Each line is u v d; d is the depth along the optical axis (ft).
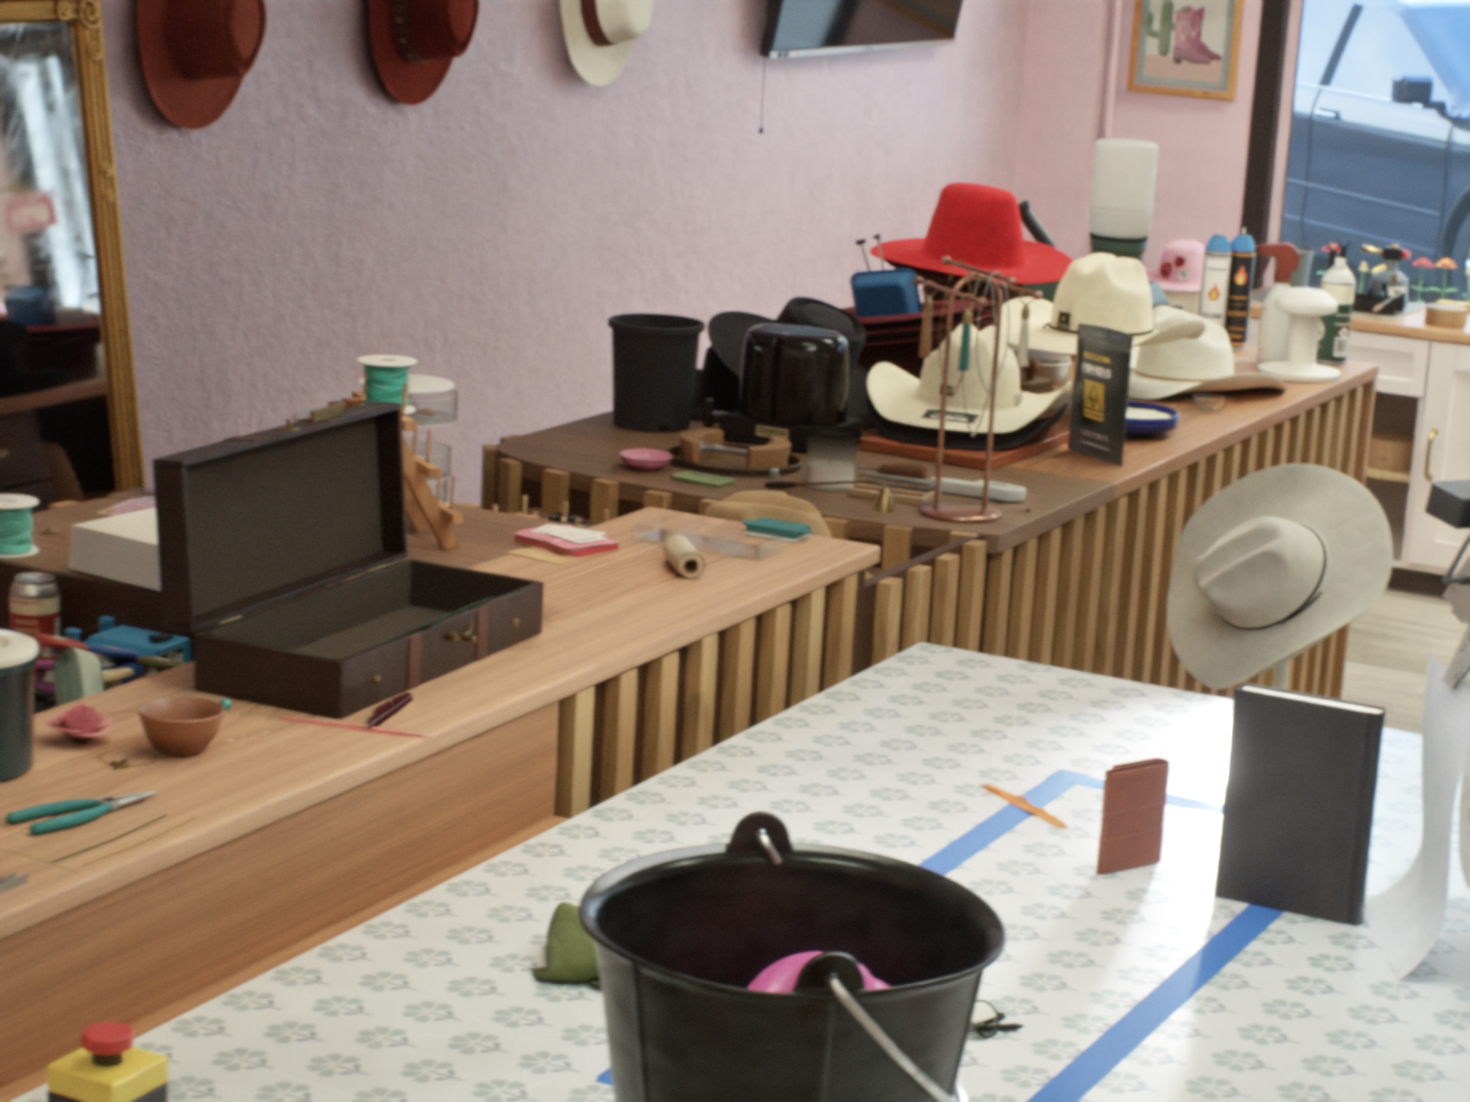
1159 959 9.189
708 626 11.506
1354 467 20.001
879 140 25.930
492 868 9.670
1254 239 28.109
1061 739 11.471
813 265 25.146
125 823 8.759
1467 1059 8.534
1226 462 17.311
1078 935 9.358
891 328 17.411
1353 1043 8.605
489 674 10.545
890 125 26.092
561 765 10.744
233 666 10.048
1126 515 15.945
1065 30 28.365
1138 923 9.496
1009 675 12.344
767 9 23.450
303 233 18.518
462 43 19.110
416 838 9.864
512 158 20.577
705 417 16.253
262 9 17.178
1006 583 14.317
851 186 25.576
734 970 7.382
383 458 11.280
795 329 15.928
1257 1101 8.156
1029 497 15.003
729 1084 6.585
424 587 11.301
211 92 17.398
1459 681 9.147
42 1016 8.240
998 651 14.365
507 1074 8.056
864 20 24.736
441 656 10.458
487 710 10.114
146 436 17.437
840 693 11.936
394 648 10.151
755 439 15.909
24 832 8.632
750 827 7.363
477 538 12.601
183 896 8.743
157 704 9.533
